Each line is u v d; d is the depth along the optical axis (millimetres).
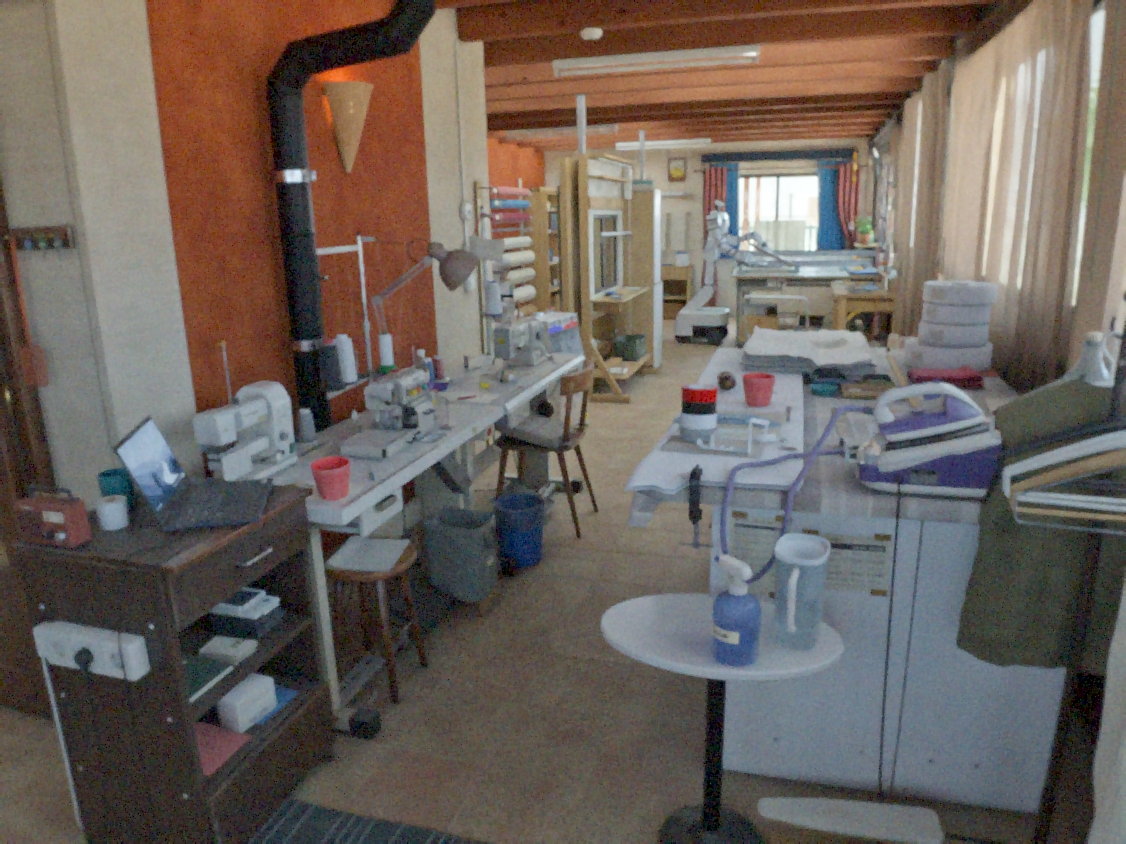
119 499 1790
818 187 10759
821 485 1864
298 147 2661
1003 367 3145
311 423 2690
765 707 2088
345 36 2484
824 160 10581
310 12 2922
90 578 1652
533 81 5530
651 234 7500
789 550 1709
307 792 2116
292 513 1990
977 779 1969
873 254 9104
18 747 2297
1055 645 1547
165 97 2271
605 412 6205
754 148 10978
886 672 1832
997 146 4393
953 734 1958
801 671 1590
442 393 3429
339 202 3193
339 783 2151
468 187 4425
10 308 2097
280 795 1977
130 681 1697
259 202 2714
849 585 1939
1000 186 3306
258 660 1910
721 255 11315
